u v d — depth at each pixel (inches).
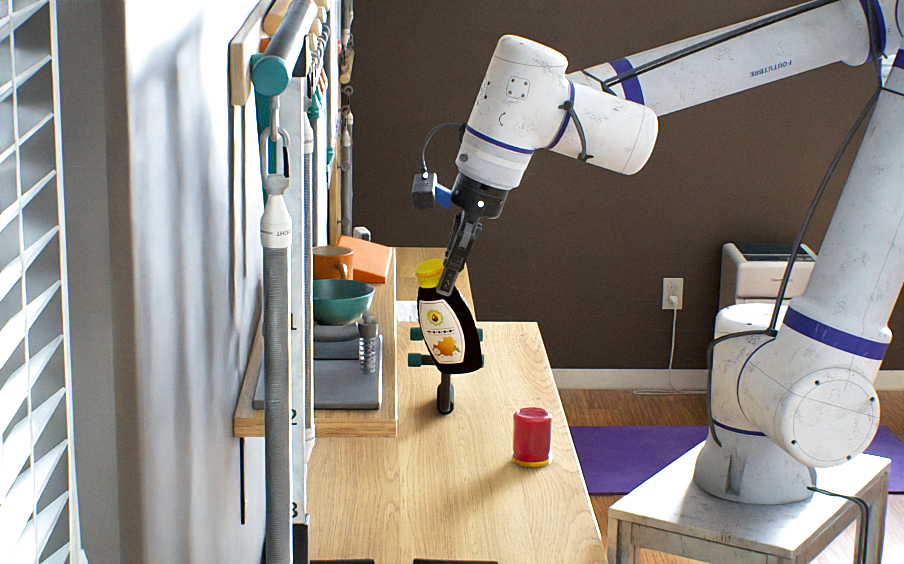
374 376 90.06
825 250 102.32
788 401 100.60
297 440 70.24
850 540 197.25
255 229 98.47
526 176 241.57
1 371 52.25
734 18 236.98
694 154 241.56
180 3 62.23
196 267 68.03
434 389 135.62
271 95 56.38
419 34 236.15
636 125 95.93
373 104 238.35
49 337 52.03
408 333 150.50
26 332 46.21
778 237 244.94
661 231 244.18
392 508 111.82
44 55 49.92
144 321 53.49
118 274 51.66
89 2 49.58
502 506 112.43
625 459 220.40
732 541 104.47
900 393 249.42
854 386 101.04
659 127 240.44
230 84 81.82
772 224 244.44
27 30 49.73
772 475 109.06
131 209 51.48
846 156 242.33
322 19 103.98
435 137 239.78
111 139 50.61
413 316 166.88
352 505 112.21
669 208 243.38
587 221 243.47
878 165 100.17
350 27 235.61
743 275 230.85
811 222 244.55
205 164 71.15
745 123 240.69
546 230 243.61
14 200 50.95
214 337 75.34
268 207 59.03
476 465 119.59
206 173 71.57
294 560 71.38
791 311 102.96
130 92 50.72
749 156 241.88
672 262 245.36
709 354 110.81
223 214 79.13
